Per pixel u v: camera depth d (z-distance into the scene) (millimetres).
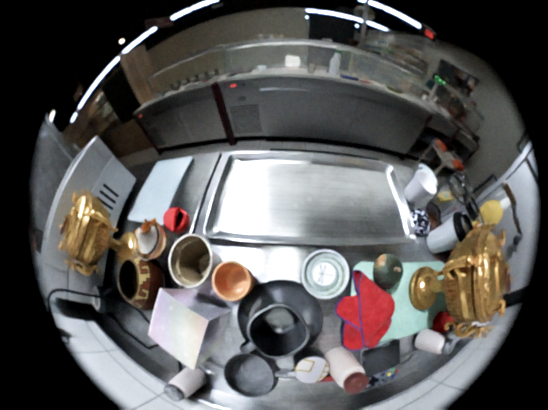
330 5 1412
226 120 1447
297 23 1388
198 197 366
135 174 435
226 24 1297
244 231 318
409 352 164
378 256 288
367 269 274
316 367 155
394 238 300
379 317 203
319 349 205
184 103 1196
